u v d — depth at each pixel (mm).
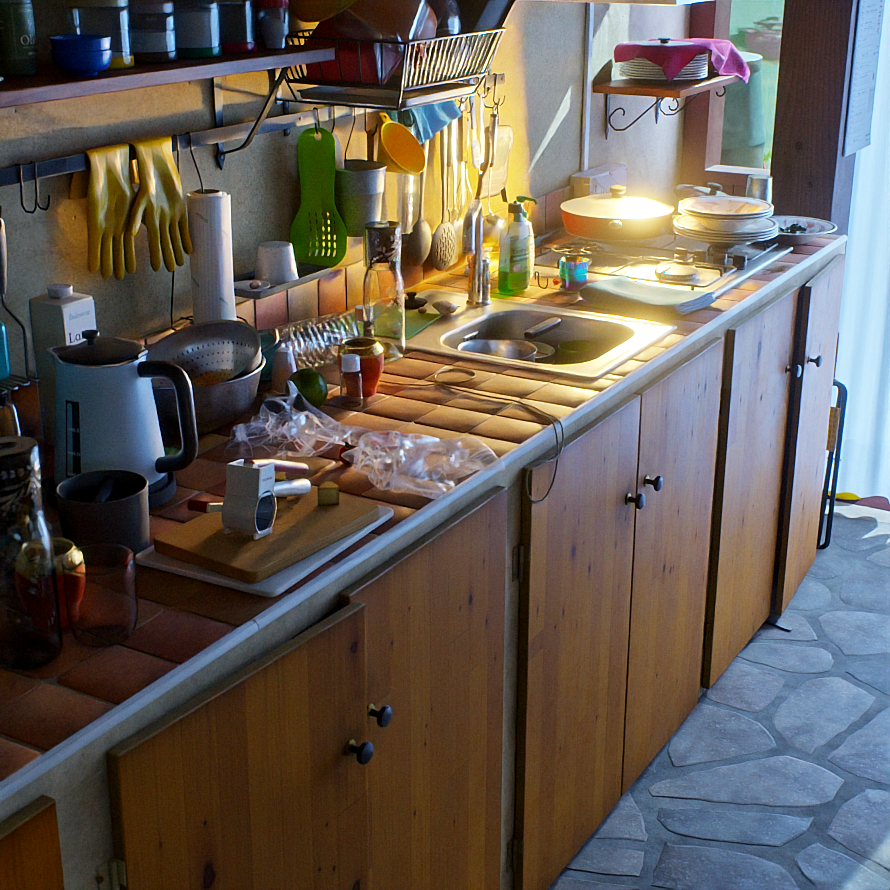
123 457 1988
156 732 1546
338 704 1831
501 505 2192
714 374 2956
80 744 1471
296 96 2751
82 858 1512
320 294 2914
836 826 2877
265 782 1730
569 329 2990
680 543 2959
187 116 2493
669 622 2988
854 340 4238
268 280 2660
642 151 4257
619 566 2677
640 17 4073
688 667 3155
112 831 1541
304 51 2415
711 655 3293
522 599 2351
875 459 4334
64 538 1702
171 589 1788
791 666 3480
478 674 2227
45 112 2211
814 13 3743
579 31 3753
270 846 1765
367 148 2907
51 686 1566
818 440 3752
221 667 1667
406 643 2006
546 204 3736
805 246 3613
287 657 1718
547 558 2380
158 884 1598
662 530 2849
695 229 3415
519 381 2579
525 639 2372
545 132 3687
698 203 3540
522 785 2469
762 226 3491
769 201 3761
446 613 2096
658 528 2827
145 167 2350
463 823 2277
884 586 3892
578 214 3492
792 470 3534
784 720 3249
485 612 2210
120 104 2347
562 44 3682
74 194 2276
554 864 2656
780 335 3315
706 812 2918
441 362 2685
